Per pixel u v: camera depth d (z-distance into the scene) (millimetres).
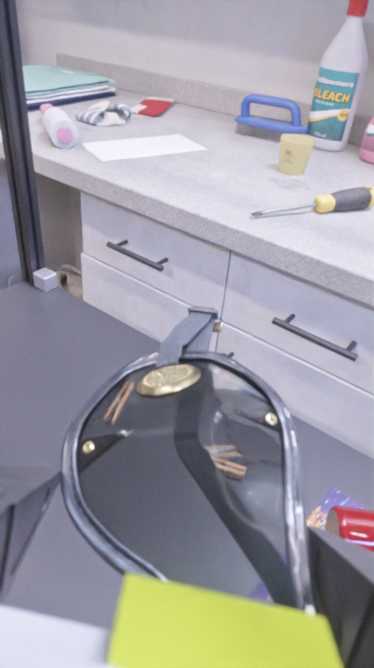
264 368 799
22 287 803
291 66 1088
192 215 711
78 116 1070
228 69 1186
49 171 879
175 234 795
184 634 58
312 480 526
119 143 960
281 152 979
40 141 941
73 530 463
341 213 736
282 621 64
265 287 726
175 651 55
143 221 828
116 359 669
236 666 55
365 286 588
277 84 1126
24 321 727
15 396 601
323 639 62
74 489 148
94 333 714
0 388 610
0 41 593
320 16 1006
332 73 926
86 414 171
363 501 508
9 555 109
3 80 621
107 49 1391
